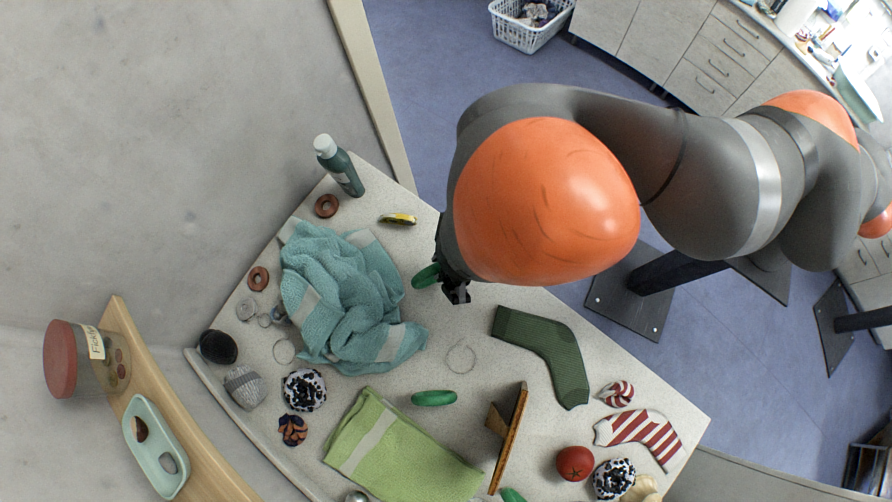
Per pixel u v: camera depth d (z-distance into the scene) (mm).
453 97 1742
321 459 504
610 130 247
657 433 475
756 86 1087
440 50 1850
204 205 427
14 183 133
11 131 108
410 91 1770
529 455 493
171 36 228
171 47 237
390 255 590
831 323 1252
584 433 495
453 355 542
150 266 382
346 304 507
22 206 153
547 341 530
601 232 172
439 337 550
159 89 258
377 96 609
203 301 536
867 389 1069
